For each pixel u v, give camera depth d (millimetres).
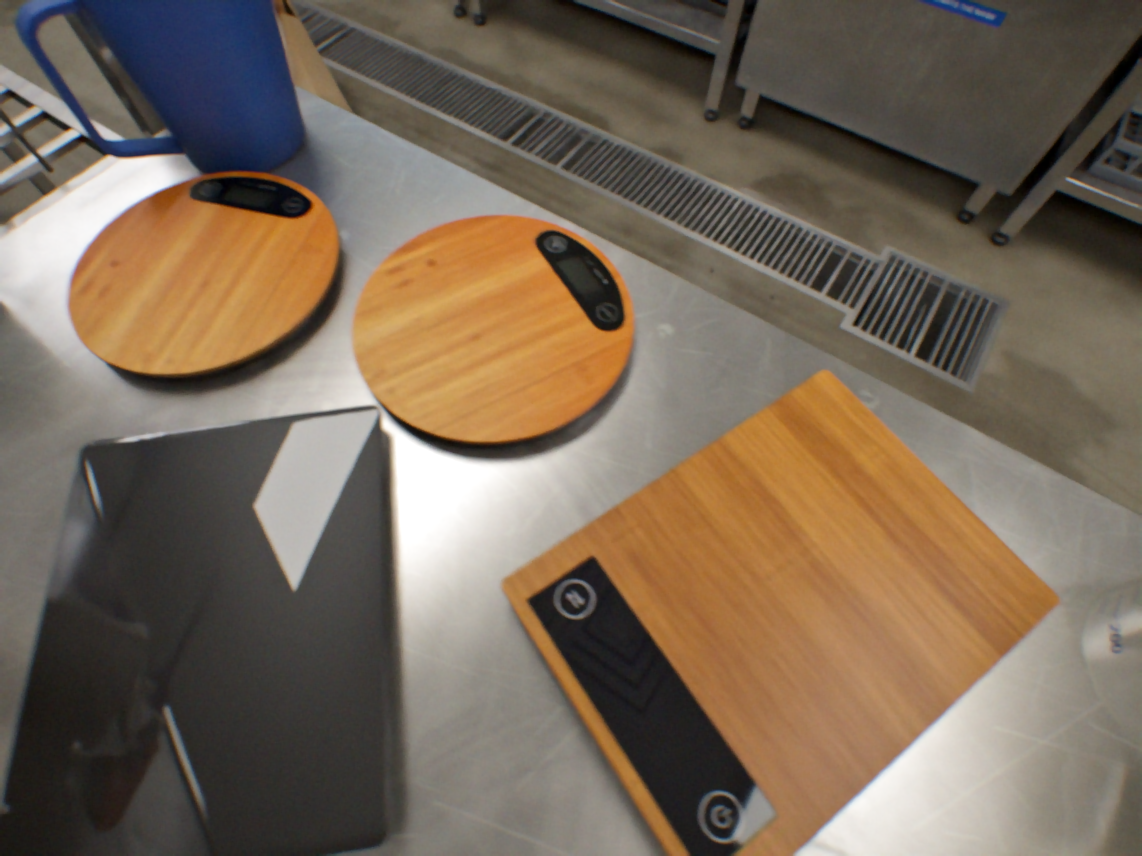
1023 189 1735
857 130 1609
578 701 297
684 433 391
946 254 1612
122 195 491
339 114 541
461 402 383
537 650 329
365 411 374
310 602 320
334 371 412
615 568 329
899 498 349
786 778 282
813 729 292
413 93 1920
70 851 267
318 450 362
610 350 402
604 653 308
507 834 289
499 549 355
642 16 1734
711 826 273
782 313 1513
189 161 511
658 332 429
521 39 2063
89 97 1907
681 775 283
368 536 337
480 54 2021
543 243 447
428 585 345
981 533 339
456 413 379
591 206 1684
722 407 401
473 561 351
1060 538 360
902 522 342
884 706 297
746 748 288
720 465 358
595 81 1954
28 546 353
